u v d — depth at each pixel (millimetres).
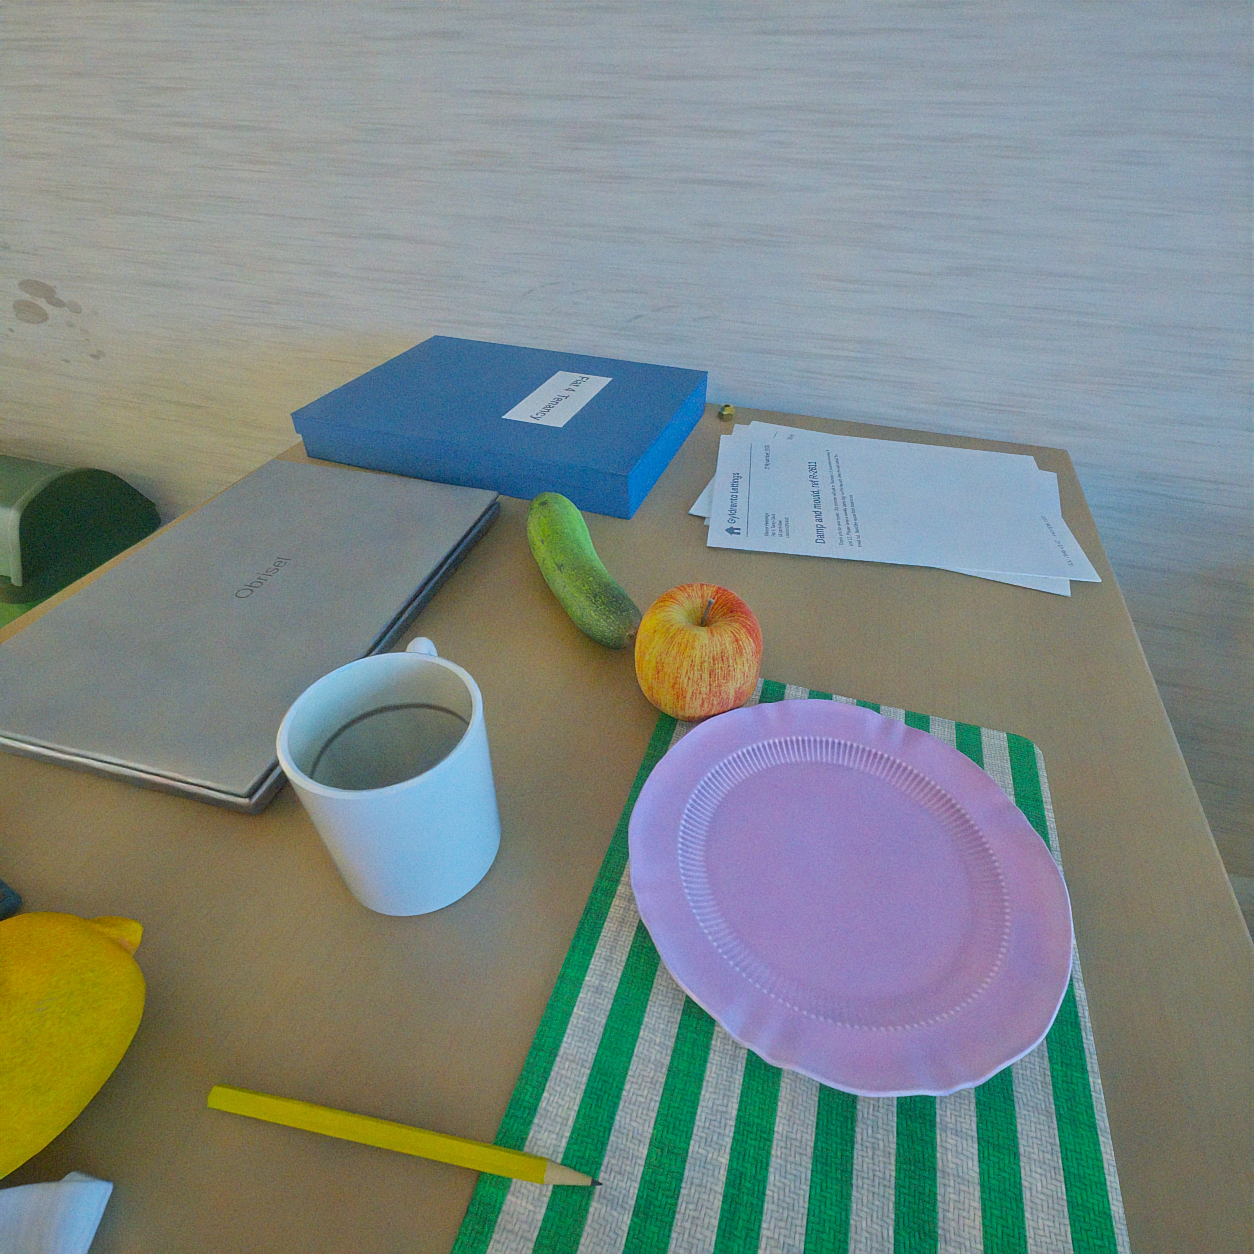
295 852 345
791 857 336
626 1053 276
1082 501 625
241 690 399
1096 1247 232
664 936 295
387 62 694
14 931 246
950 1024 273
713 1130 256
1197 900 330
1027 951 295
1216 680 823
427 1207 240
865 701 427
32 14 773
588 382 711
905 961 297
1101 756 398
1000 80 566
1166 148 560
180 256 905
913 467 663
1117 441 700
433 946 310
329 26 691
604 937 312
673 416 649
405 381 709
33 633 435
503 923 318
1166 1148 255
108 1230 235
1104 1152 252
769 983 288
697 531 580
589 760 392
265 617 450
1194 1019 290
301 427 650
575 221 731
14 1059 223
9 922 251
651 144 668
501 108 688
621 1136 255
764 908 315
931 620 492
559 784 379
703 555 552
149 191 861
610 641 443
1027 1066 274
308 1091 266
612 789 377
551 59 651
